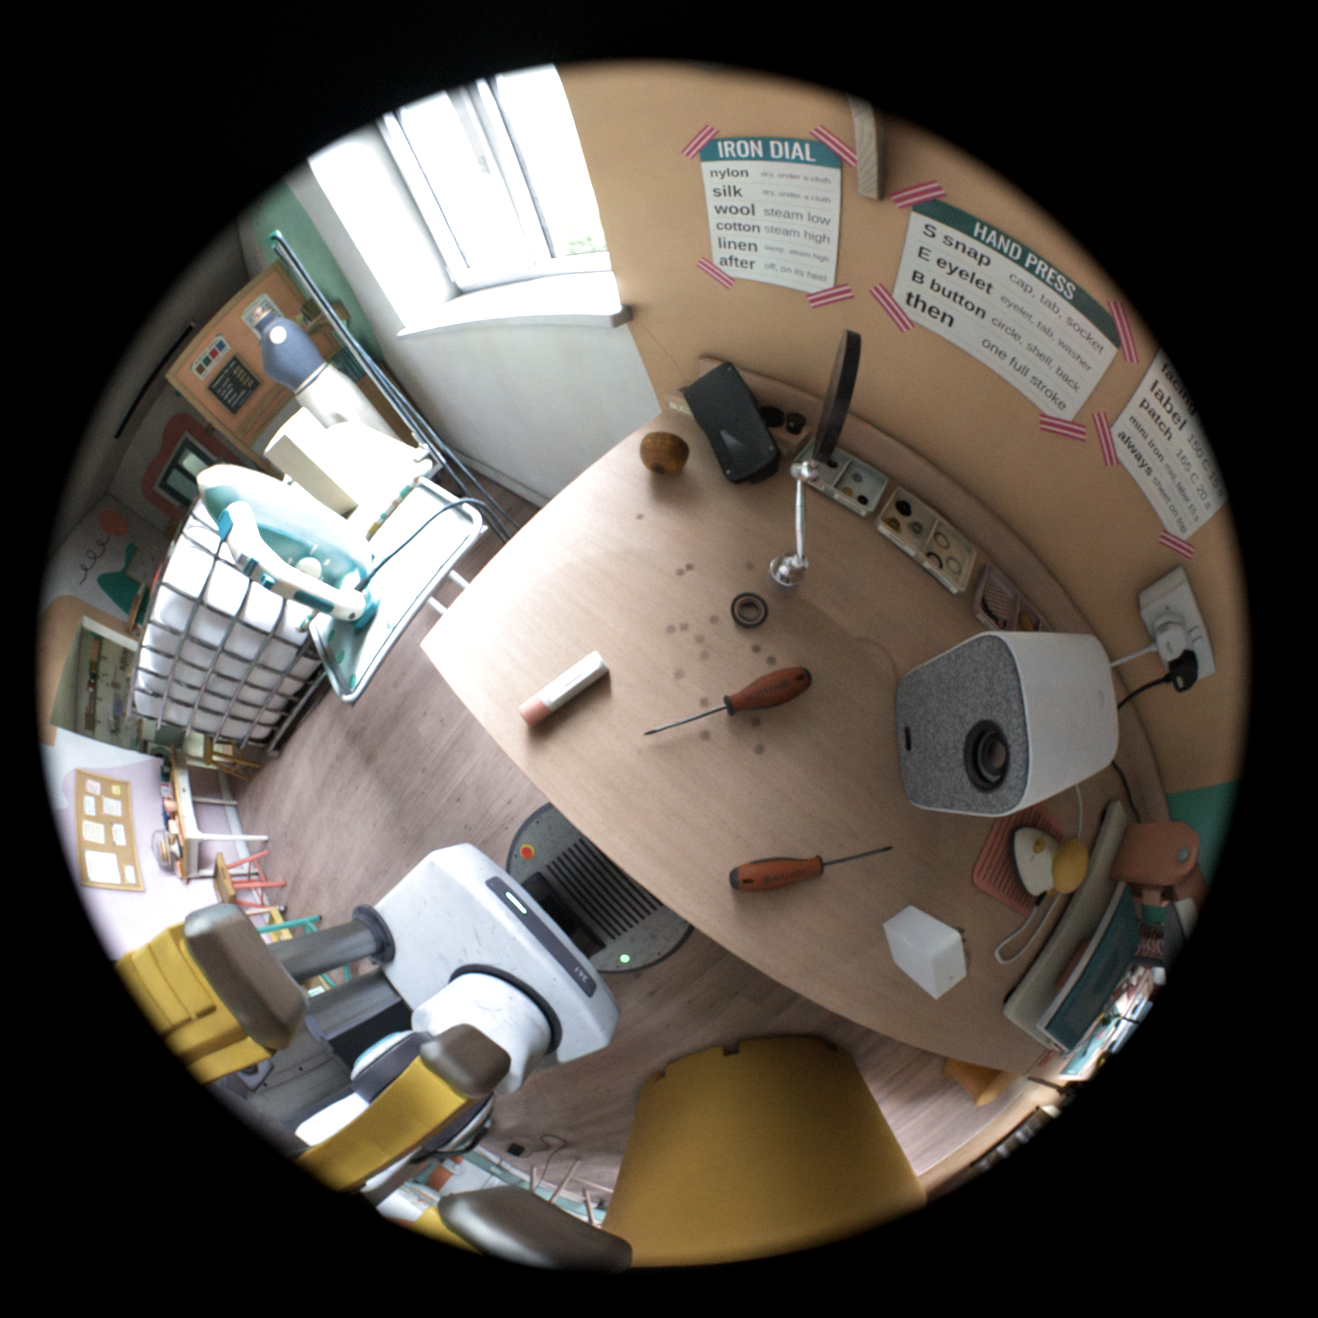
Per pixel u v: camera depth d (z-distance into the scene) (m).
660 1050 0.803
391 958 0.272
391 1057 0.096
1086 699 0.098
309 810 1.275
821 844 0.246
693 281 0.257
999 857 0.197
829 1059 0.581
